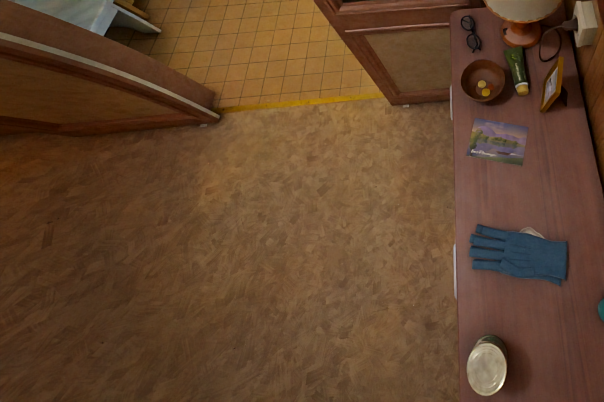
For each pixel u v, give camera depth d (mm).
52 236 1713
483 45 1120
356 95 1942
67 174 1817
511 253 857
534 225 895
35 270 1667
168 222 1702
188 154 1831
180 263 1630
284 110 1918
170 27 2158
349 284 1567
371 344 1477
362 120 1883
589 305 823
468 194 929
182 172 1794
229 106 1936
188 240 1666
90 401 1492
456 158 970
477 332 806
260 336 1505
